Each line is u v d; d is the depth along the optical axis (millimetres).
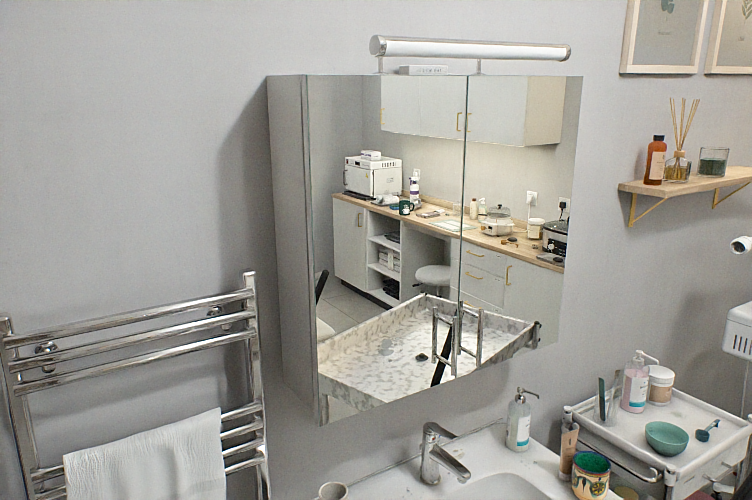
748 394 2640
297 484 1314
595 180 1649
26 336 852
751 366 2582
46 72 861
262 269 1135
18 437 892
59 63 867
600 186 1669
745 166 2112
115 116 926
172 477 1027
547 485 1396
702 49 1783
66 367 977
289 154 1010
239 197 1073
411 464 1474
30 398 958
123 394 1042
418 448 1510
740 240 1705
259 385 1107
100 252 962
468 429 1604
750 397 2661
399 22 1171
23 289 913
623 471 1630
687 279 2080
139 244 994
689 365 2250
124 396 1044
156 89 950
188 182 1014
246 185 1075
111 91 914
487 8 1287
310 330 1057
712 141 1945
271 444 1248
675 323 2109
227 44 995
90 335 986
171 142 983
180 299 1058
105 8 883
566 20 1431
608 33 1528
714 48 1778
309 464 1320
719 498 2487
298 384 1149
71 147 902
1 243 882
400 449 1473
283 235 1093
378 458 1437
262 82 1045
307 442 1301
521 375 1678
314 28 1075
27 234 898
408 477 1426
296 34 1058
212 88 999
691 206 1973
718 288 2228
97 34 885
